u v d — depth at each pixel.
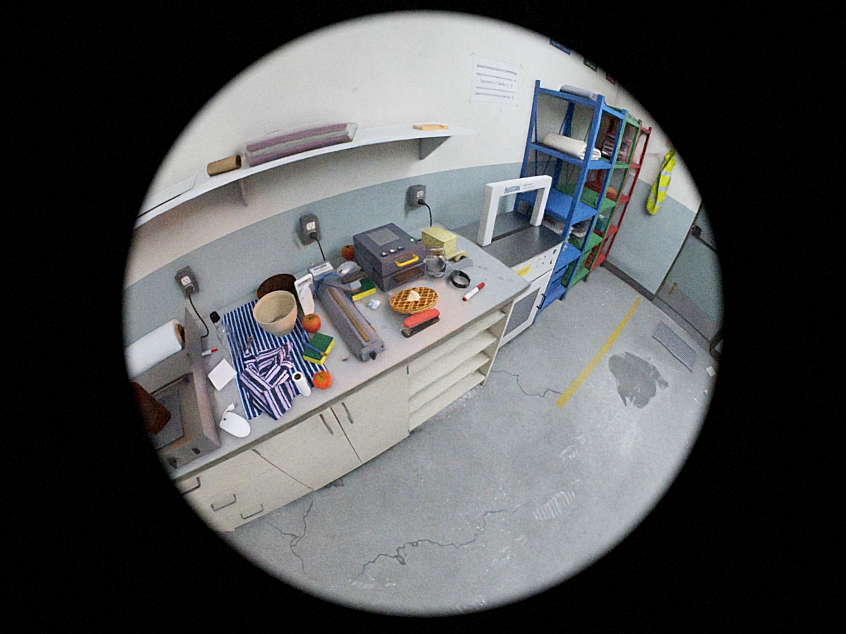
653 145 1.822
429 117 1.099
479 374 1.779
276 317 0.974
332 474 1.211
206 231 0.812
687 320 2.355
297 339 0.929
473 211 1.694
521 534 1.155
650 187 2.080
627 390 1.794
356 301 1.075
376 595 0.909
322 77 0.728
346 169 1.046
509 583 0.952
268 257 1.060
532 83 1.260
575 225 2.209
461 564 1.052
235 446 0.636
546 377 1.901
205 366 0.811
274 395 0.753
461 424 1.652
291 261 1.147
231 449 0.627
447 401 1.638
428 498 1.323
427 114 1.082
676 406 1.643
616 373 1.912
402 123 1.049
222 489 0.730
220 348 0.874
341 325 0.948
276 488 0.964
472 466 1.461
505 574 0.994
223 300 1.017
